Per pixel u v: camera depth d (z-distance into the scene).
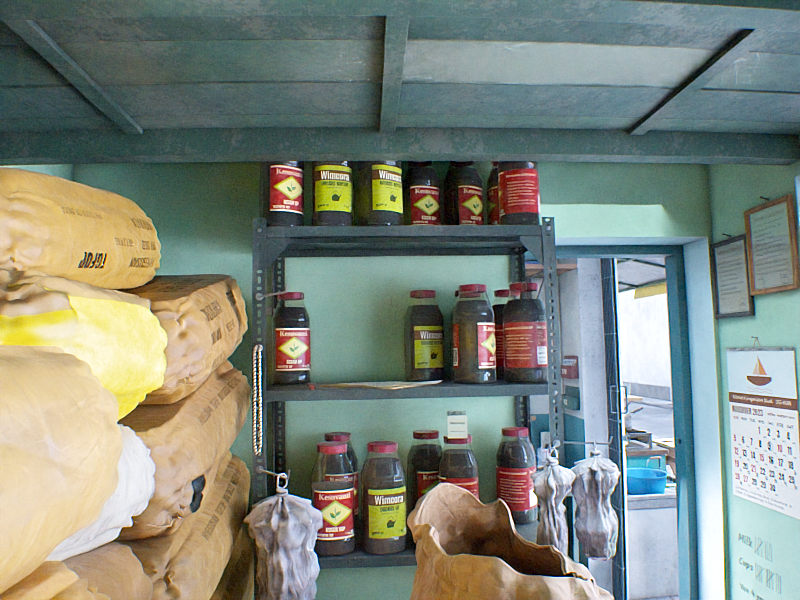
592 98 1.473
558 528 1.523
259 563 1.511
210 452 1.362
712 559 2.177
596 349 3.643
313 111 1.530
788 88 1.411
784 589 1.796
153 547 1.237
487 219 2.168
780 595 1.814
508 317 1.828
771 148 1.718
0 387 0.448
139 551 1.220
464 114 1.578
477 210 2.020
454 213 2.016
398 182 1.796
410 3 0.925
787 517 1.794
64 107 1.447
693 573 2.272
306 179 2.144
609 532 1.579
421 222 1.988
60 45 1.156
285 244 1.719
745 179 2.001
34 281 0.826
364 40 1.186
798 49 1.213
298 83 1.366
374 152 1.646
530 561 1.030
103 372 0.903
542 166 2.199
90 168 2.103
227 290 1.714
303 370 1.944
